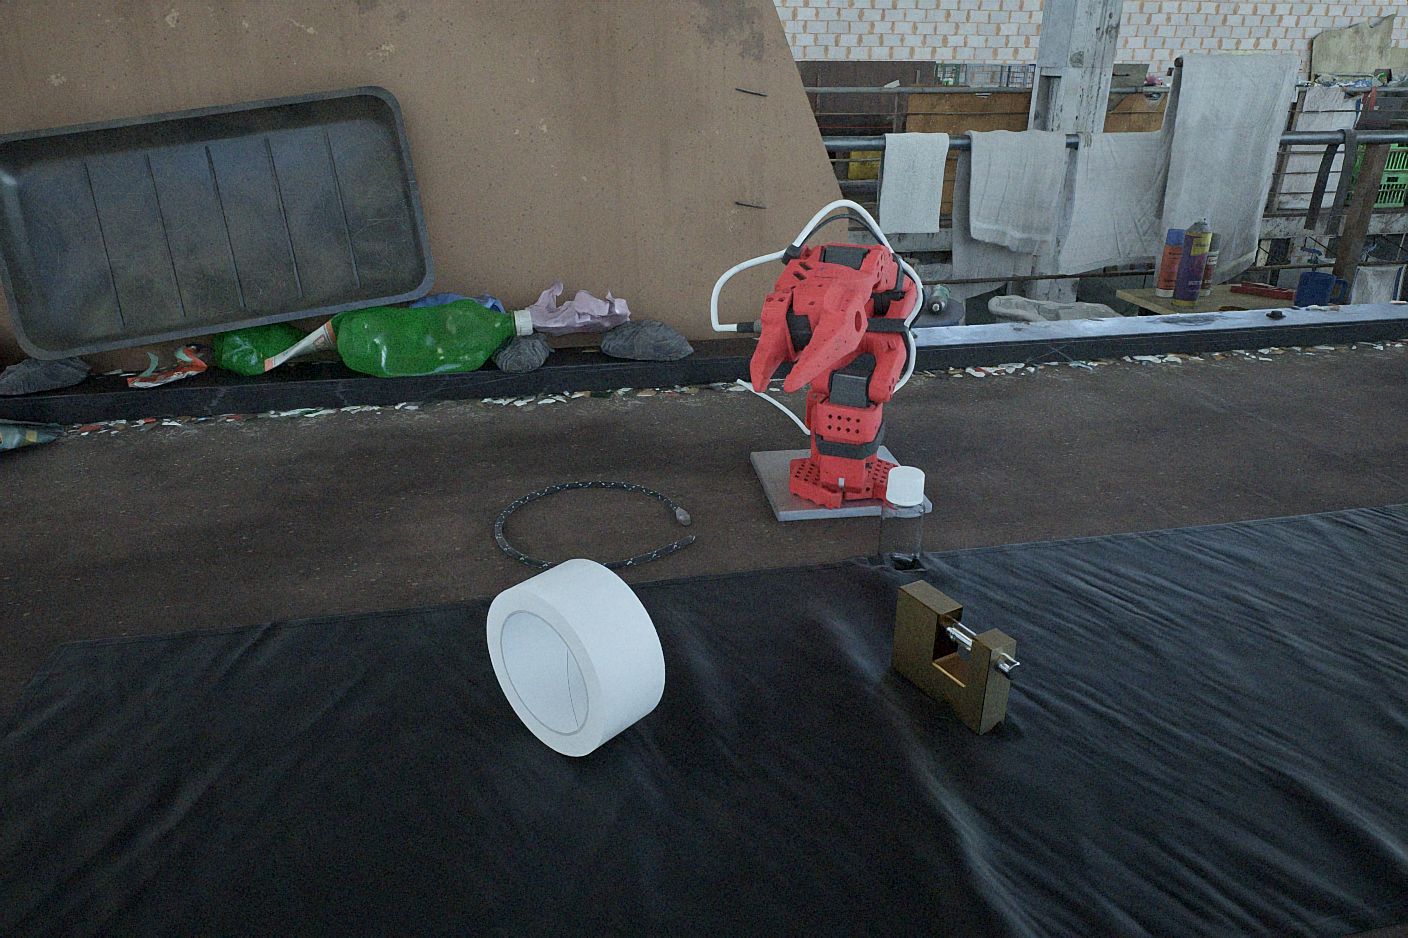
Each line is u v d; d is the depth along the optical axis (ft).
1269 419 3.654
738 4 3.896
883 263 2.416
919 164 9.028
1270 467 3.224
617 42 3.849
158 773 1.822
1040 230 9.488
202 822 1.706
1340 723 1.978
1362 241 10.448
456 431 3.493
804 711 2.005
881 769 1.815
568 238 4.069
